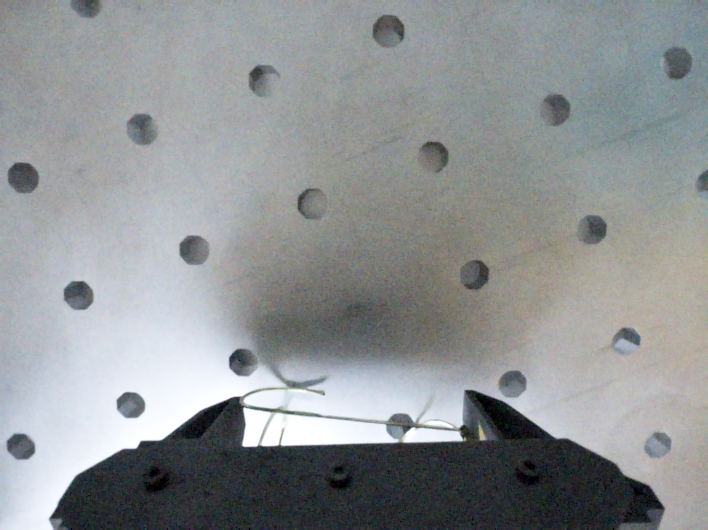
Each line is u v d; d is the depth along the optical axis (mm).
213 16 168
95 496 88
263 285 182
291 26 169
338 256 181
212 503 86
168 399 187
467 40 171
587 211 180
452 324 185
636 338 190
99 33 168
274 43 170
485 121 175
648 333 187
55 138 173
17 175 179
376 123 174
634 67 174
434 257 182
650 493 117
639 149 178
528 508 82
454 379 188
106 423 188
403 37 172
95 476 93
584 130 176
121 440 189
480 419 141
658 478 196
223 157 175
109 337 183
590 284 184
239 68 171
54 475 190
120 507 86
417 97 173
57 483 191
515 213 180
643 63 174
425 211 179
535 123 176
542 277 184
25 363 184
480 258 182
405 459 93
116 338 183
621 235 182
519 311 185
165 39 169
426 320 185
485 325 186
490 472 89
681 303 186
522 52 172
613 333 187
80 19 167
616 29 172
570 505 82
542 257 182
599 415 192
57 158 174
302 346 185
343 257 181
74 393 186
